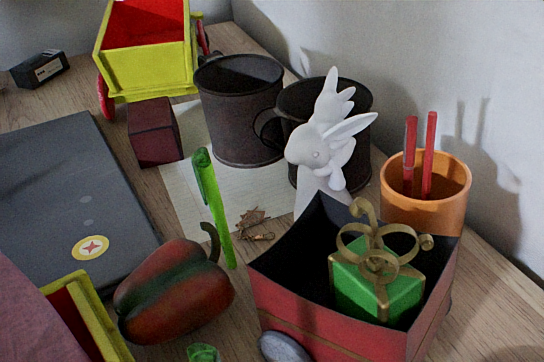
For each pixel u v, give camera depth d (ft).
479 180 1.702
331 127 1.390
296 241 1.318
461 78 1.598
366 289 1.059
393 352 1.064
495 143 1.569
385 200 1.438
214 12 3.226
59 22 2.794
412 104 1.884
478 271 1.606
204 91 1.827
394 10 1.775
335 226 1.402
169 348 1.398
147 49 2.102
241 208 1.838
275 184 1.945
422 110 1.842
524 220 1.583
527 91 1.386
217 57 2.037
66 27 2.825
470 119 1.630
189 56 2.143
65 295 1.143
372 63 2.026
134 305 1.282
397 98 1.958
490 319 1.467
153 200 1.876
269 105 1.903
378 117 2.140
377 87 2.059
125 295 1.280
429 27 1.645
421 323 1.099
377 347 1.083
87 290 1.174
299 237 1.327
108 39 2.241
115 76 2.132
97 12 2.868
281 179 1.968
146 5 2.575
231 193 1.904
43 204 1.736
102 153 1.965
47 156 1.952
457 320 1.464
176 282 1.294
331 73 1.369
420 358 1.214
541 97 1.352
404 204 1.378
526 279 1.581
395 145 2.100
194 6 3.140
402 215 1.408
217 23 3.274
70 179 1.842
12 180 1.838
